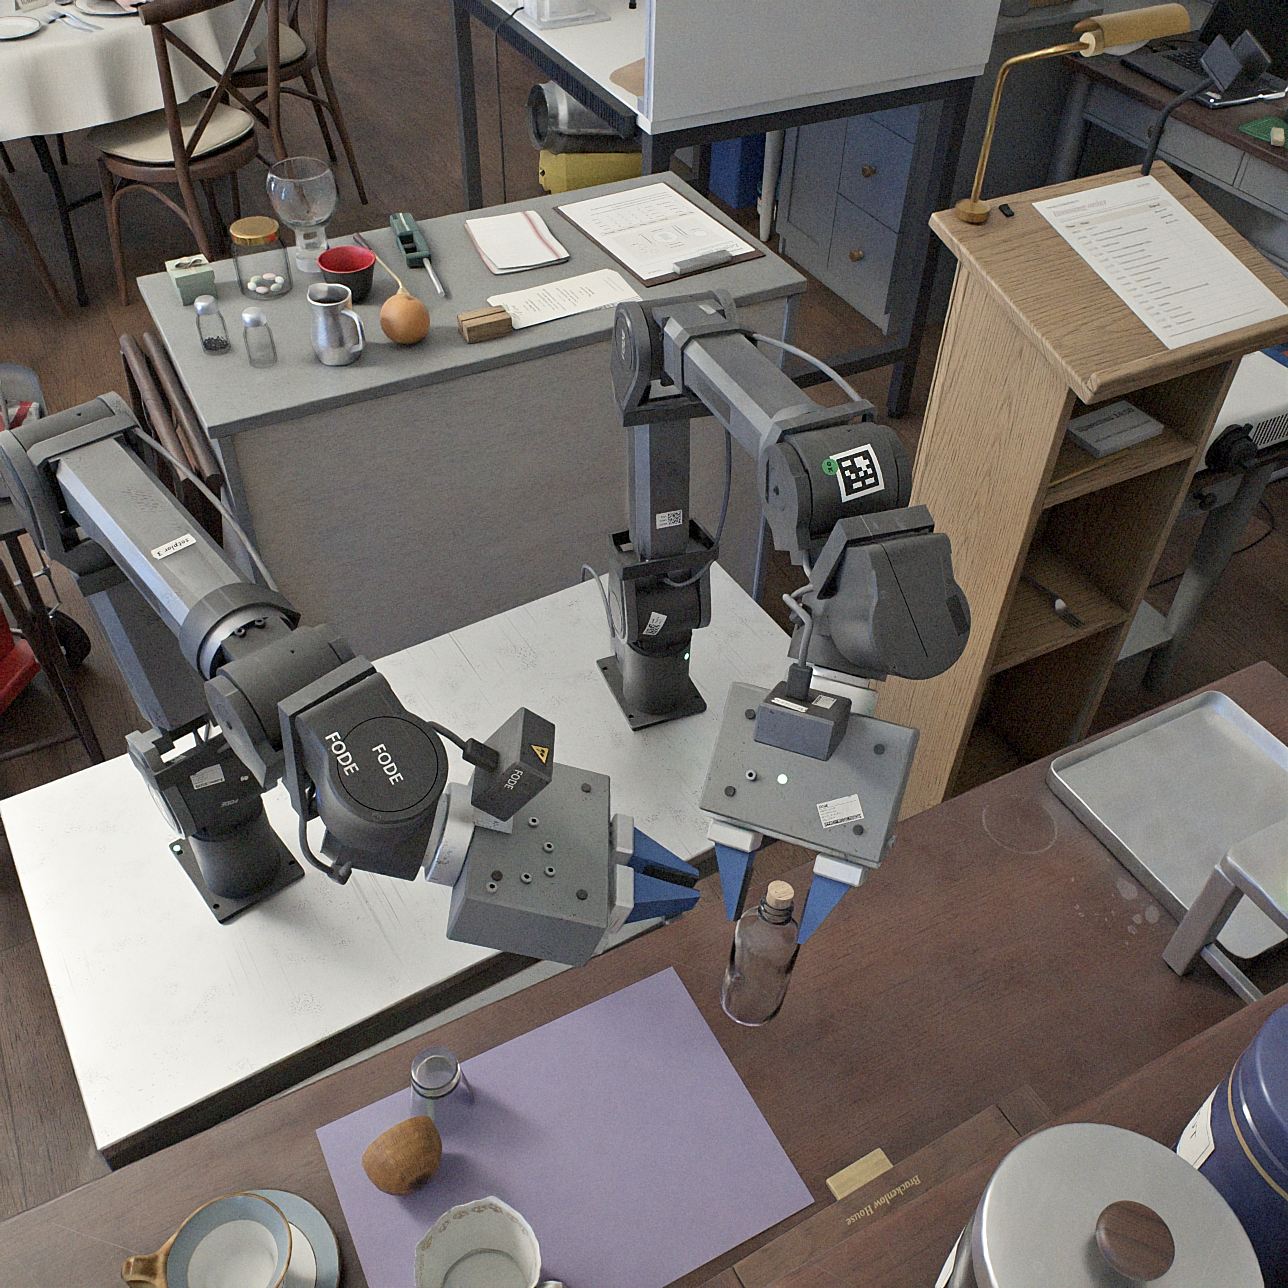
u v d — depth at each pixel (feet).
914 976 3.257
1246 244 5.284
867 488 2.227
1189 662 8.466
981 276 4.957
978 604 5.877
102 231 12.728
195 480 2.504
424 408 5.748
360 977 3.232
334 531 5.952
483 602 6.734
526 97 15.650
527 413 6.053
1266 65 4.881
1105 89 9.857
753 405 2.462
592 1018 3.146
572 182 13.130
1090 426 5.659
